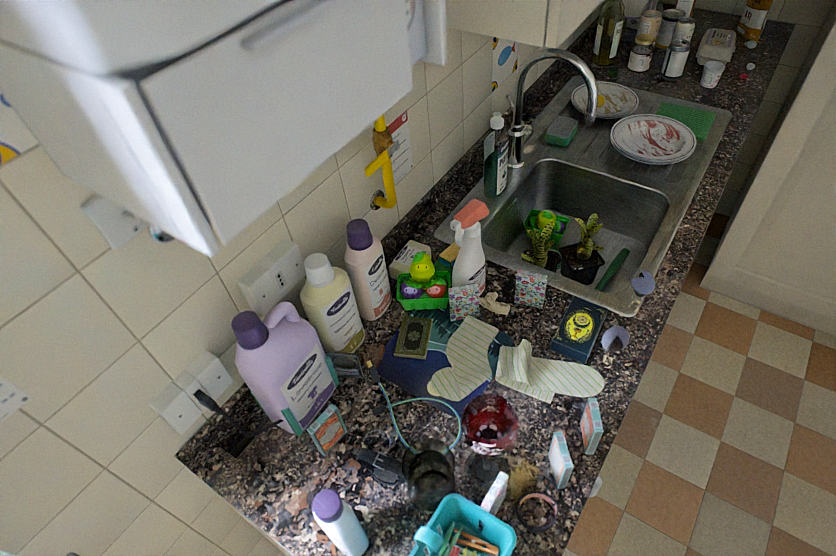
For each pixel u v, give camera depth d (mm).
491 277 1161
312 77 473
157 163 386
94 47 334
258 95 430
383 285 1066
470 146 1404
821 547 1547
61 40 337
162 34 346
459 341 1048
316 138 509
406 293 1089
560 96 1630
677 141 1391
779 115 1916
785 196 1701
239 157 438
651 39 1625
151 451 835
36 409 642
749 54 1728
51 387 648
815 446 1744
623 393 953
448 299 1073
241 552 1200
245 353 777
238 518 1133
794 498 1642
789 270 1867
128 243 663
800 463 1711
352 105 535
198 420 903
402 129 1094
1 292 558
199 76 378
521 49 1442
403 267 1143
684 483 1697
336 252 1064
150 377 776
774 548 1554
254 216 479
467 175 1405
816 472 1689
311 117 492
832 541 1555
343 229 1055
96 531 801
